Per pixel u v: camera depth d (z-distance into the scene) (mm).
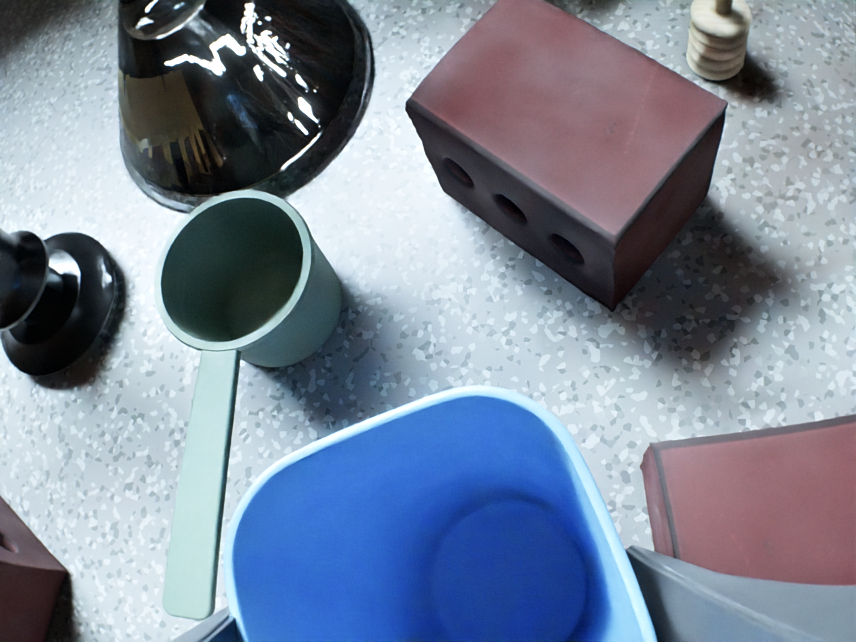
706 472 147
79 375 254
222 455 190
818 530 137
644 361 208
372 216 247
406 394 222
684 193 194
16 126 311
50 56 322
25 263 227
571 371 212
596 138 178
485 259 231
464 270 232
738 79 231
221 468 189
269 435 229
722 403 199
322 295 216
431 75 196
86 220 277
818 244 207
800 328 201
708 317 208
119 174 281
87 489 238
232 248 237
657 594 108
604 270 189
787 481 142
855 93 219
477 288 228
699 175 195
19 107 316
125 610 220
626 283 205
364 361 229
